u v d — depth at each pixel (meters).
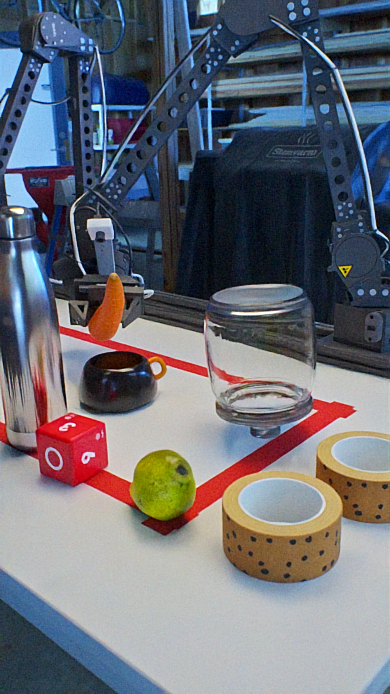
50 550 0.620
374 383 1.000
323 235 2.859
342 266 1.012
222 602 0.546
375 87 6.090
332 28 6.493
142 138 1.014
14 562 0.604
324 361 1.089
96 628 0.521
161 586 0.567
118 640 0.508
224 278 3.513
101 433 0.747
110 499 0.703
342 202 1.006
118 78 7.421
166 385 1.014
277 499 0.646
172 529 0.647
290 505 0.645
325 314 2.943
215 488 0.718
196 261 3.711
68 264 1.085
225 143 7.278
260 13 0.912
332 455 0.681
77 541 0.632
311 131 3.032
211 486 0.723
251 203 3.155
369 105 6.062
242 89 6.918
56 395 0.798
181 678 0.471
